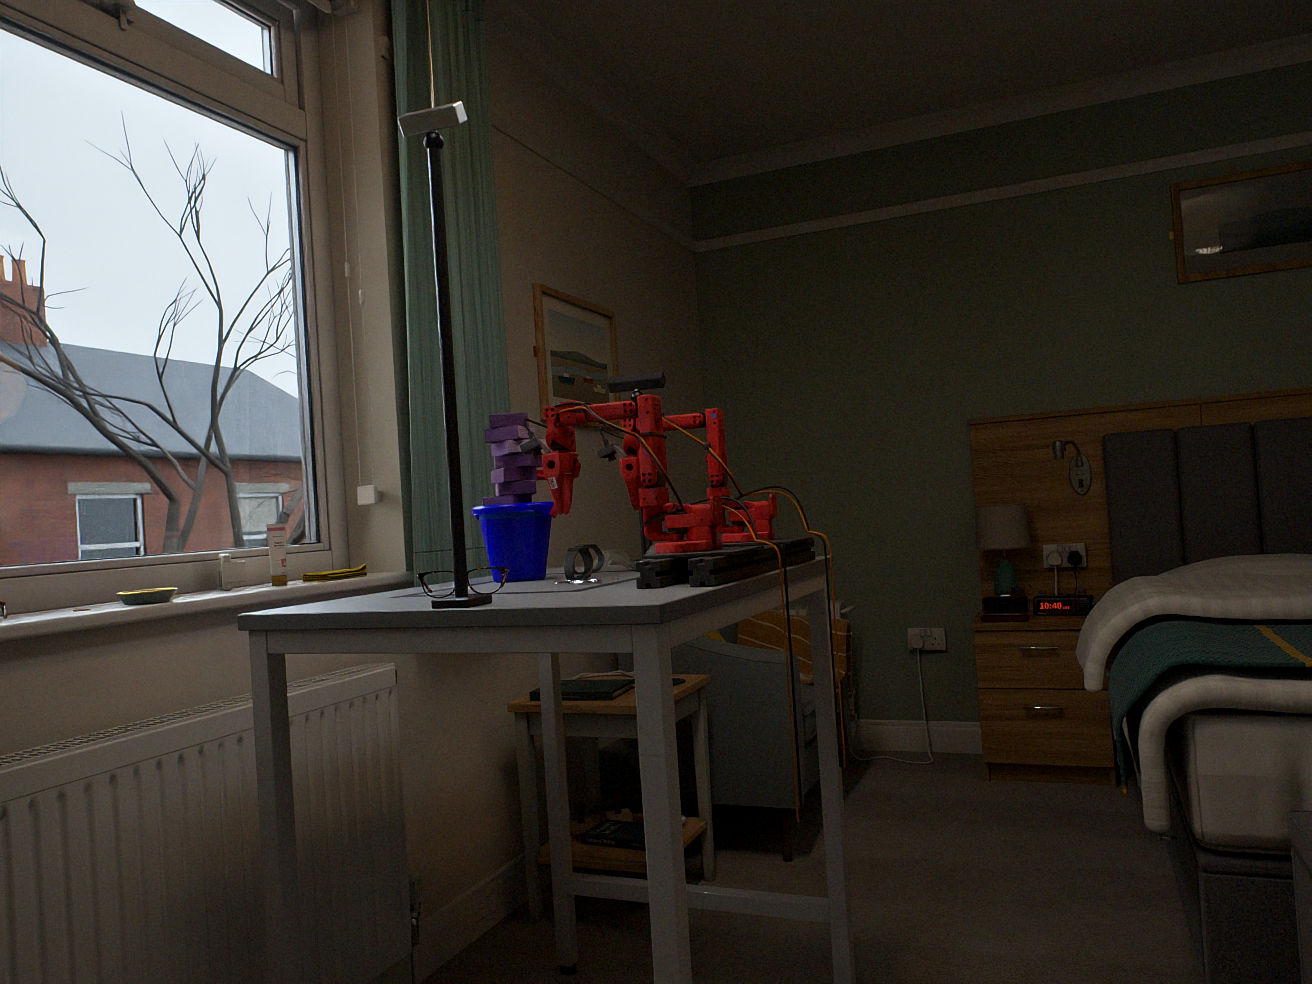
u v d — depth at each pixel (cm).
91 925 139.5
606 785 295.2
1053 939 219.9
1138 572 352.7
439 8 226.9
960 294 383.4
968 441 382.7
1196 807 178.6
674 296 400.9
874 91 356.5
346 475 233.8
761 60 325.8
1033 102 370.1
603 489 327.1
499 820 256.0
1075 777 333.9
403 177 223.6
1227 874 176.1
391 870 198.6
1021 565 372.0
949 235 384.9
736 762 278.0
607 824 261.9
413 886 207.4
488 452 234.8
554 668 219.8
